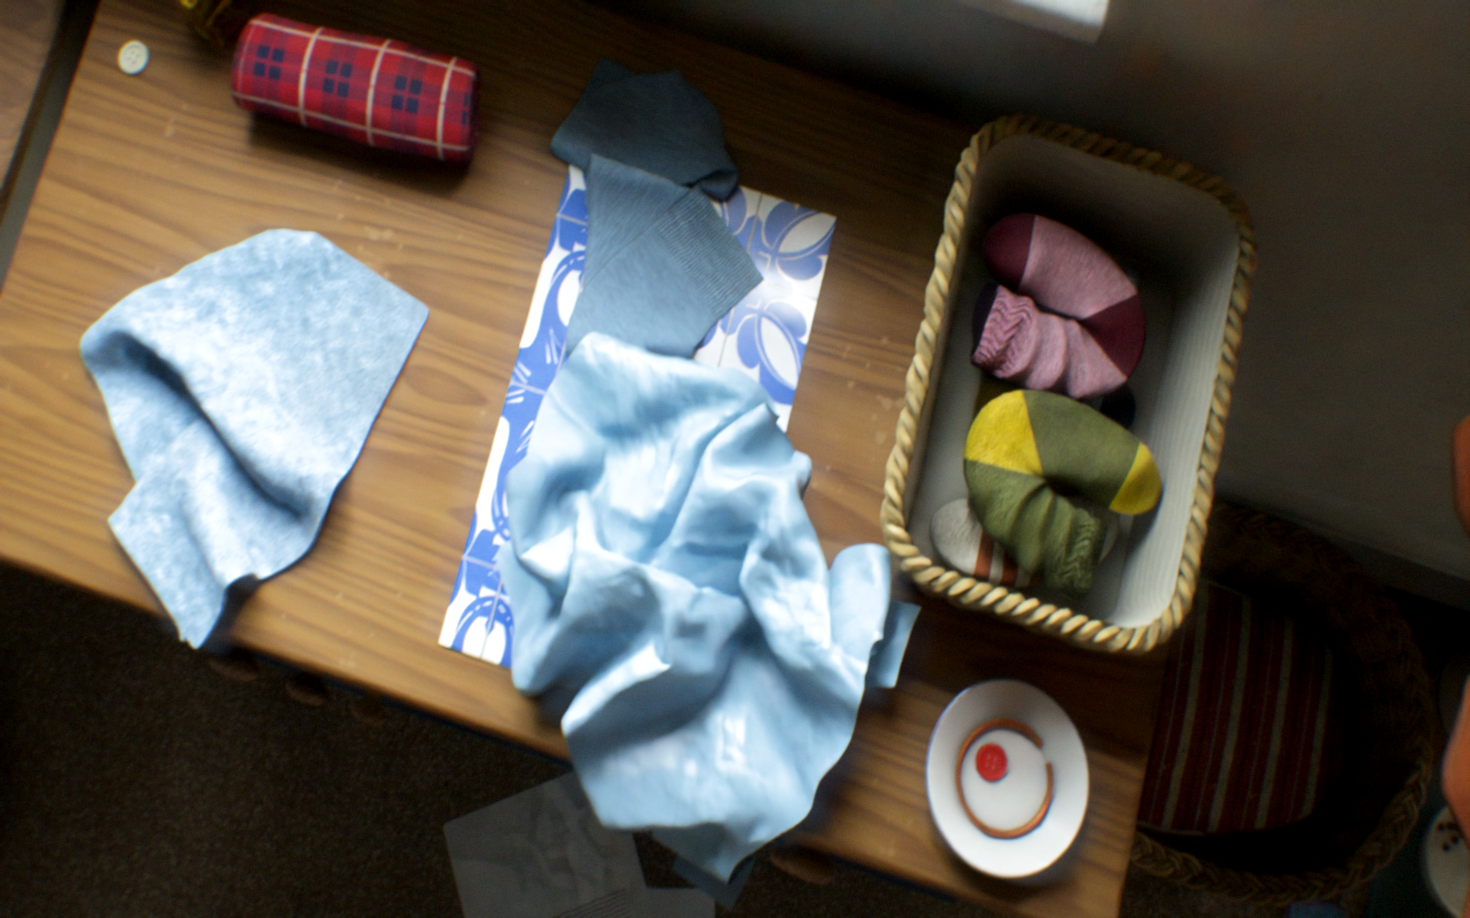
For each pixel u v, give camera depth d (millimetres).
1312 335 1280
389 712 1761
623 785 982
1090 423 977
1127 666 1010
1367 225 1084
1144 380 1038
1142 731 1002
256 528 1024
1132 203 998
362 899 1723
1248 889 1623
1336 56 912
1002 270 996
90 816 1741
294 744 1755
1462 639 1772
